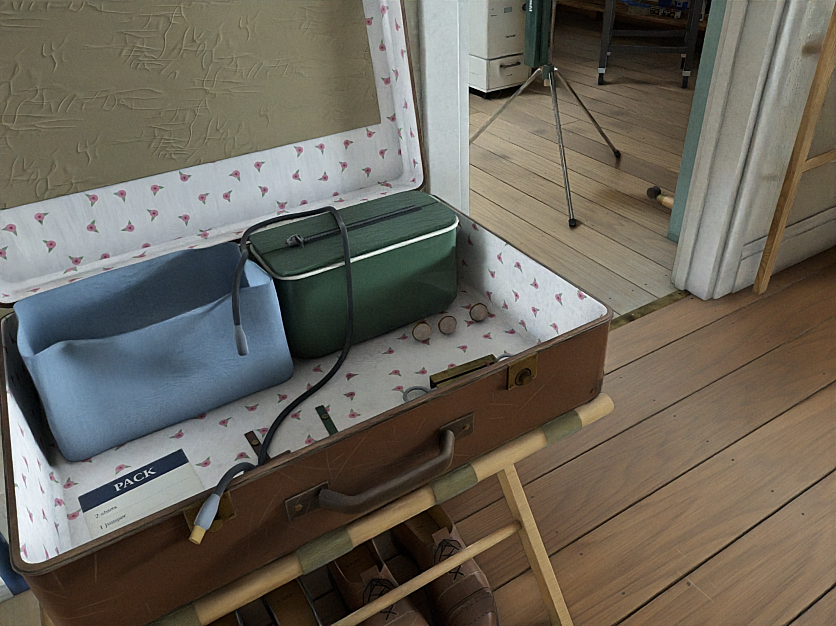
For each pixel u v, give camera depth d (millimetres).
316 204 917
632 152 2696
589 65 3888
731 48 1457
